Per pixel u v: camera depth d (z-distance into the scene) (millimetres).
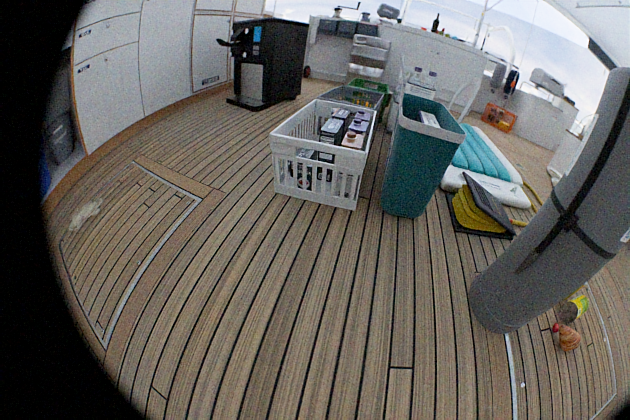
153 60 555
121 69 344
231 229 443
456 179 831
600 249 174
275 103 1280
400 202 597
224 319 261
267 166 699
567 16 1447
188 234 375
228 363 190
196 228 400
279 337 278
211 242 389
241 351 223
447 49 1974
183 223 391
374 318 363
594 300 397
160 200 406
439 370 274
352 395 214
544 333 329
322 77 2290
